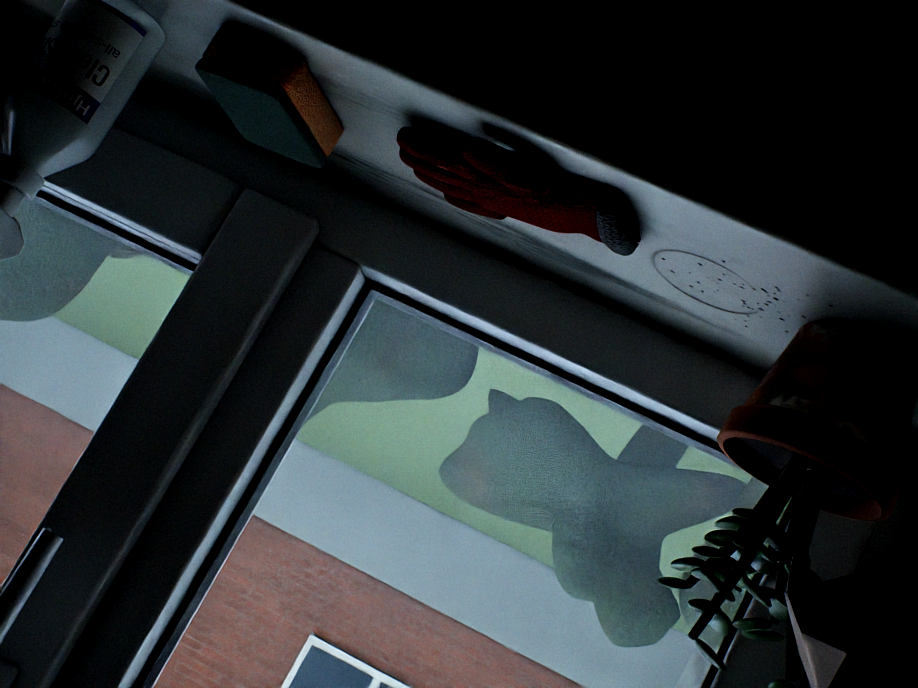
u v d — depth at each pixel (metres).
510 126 0.840
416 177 0.993
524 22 0.967
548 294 1.040
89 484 1.005
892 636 0.066
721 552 0.822
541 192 0.853
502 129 0.848
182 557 1.006
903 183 0.908
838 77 0.934
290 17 0.870
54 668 0.973
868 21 0.944
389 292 1.083
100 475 1.006
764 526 0.841
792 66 0.939
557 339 1.029
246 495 1.045
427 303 1.069
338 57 0.871
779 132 0.926
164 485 1.007
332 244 1.067
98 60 0.940
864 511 0.881
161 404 1.018
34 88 0.931
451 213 1.025
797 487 0.914
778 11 0.952
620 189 0.843
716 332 0.979
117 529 0.993
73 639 0.980
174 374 1.024
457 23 0.972
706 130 0.931
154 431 1.013
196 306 1.038
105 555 0.989
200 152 1.101
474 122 0.859
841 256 0.792
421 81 0.850
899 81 0.929
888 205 0.904
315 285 1.059
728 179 0.812
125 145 1.084
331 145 0.966
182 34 0.966
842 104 0.928
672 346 1.019
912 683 0.063
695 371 1.012
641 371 1.016
